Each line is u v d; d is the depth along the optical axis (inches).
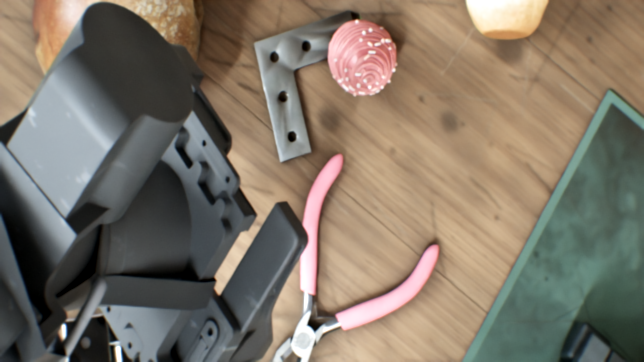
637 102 39.56
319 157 39.44
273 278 31.34
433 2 39.72
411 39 39.65
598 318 39.12
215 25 39.66
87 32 27.26
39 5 38.15
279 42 39.48
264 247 31.45
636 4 39.73
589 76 39.60
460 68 39.61
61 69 26.52
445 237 39.32
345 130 39.49
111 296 30.01
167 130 27.44
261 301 31.54
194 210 31.26
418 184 39.41
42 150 26.91
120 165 27.47
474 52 39.64
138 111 26.89
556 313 39.12
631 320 39.12
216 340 31.92
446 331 39.16
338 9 39.70
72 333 28.66
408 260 39.28
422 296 39.22
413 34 39.66
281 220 31.20
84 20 27.41
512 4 37.85
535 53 39.64
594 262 39.21
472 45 39.65
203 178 31.33
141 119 26.99
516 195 39.40
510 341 39.07
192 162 31.56
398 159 39.45
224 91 39.55
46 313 27.60
